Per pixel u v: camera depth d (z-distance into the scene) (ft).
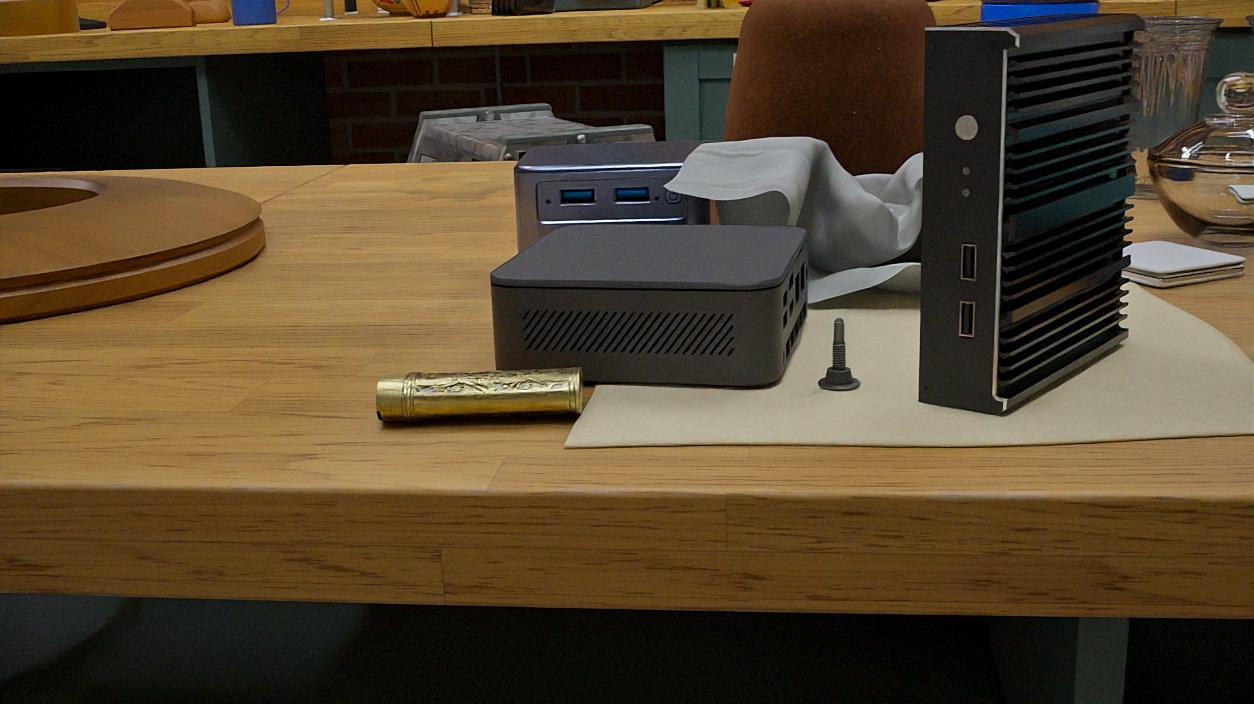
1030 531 1.510
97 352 2.219
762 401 1.840
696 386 1.915
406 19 7.912
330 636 2.552
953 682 2.310
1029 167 1.686
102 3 10.011
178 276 2.645
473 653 2.471
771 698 2.283
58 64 8.096
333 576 1.624
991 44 1.637
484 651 2.477
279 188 3.912
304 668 2.435
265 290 2.622
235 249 2.807
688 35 7.504
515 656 2.455
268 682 2.390
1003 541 1.517
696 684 2.337
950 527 1.519
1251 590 1.498
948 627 2.502
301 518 1.609
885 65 3.059
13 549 1.667
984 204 1.689
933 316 1.769
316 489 1.599
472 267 2.758
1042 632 1.886
